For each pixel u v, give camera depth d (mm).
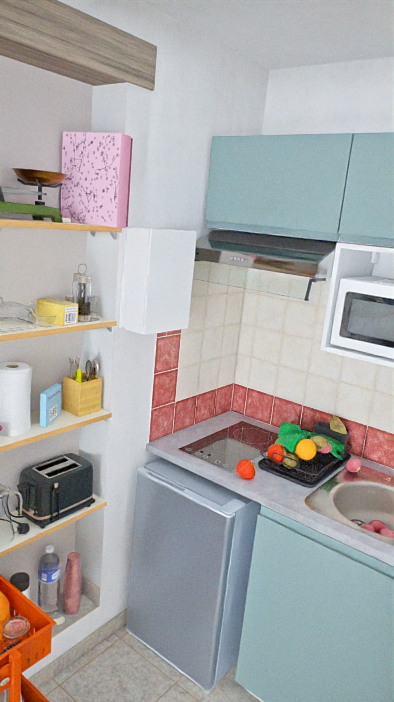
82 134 1755
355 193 1794
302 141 1887
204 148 2140
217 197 2150
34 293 1870
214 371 2557
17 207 1573
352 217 1812
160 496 2121
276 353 2539
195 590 2071
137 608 2314
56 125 1788
